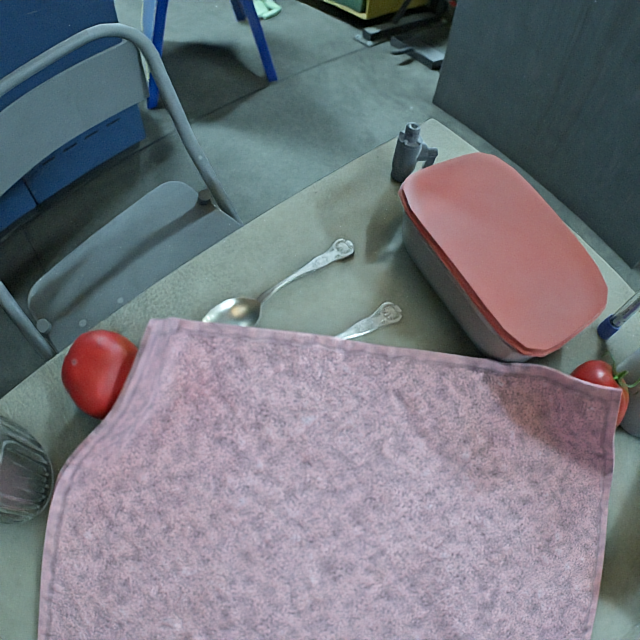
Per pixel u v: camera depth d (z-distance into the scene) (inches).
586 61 40.32
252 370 13.08
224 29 73.87
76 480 11.18
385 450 12.63
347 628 10.28
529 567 10.96
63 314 26.75
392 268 15.61
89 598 10.16
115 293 27.56
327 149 58.54
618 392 10.54
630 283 51.29
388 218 16.59
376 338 14.42
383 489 12.12
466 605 10.38
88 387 10.76
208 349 13.34
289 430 12.78
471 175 14.59
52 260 49.61
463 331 14.63
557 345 11.90
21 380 42.74
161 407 12.85
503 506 11.87
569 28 39.07
